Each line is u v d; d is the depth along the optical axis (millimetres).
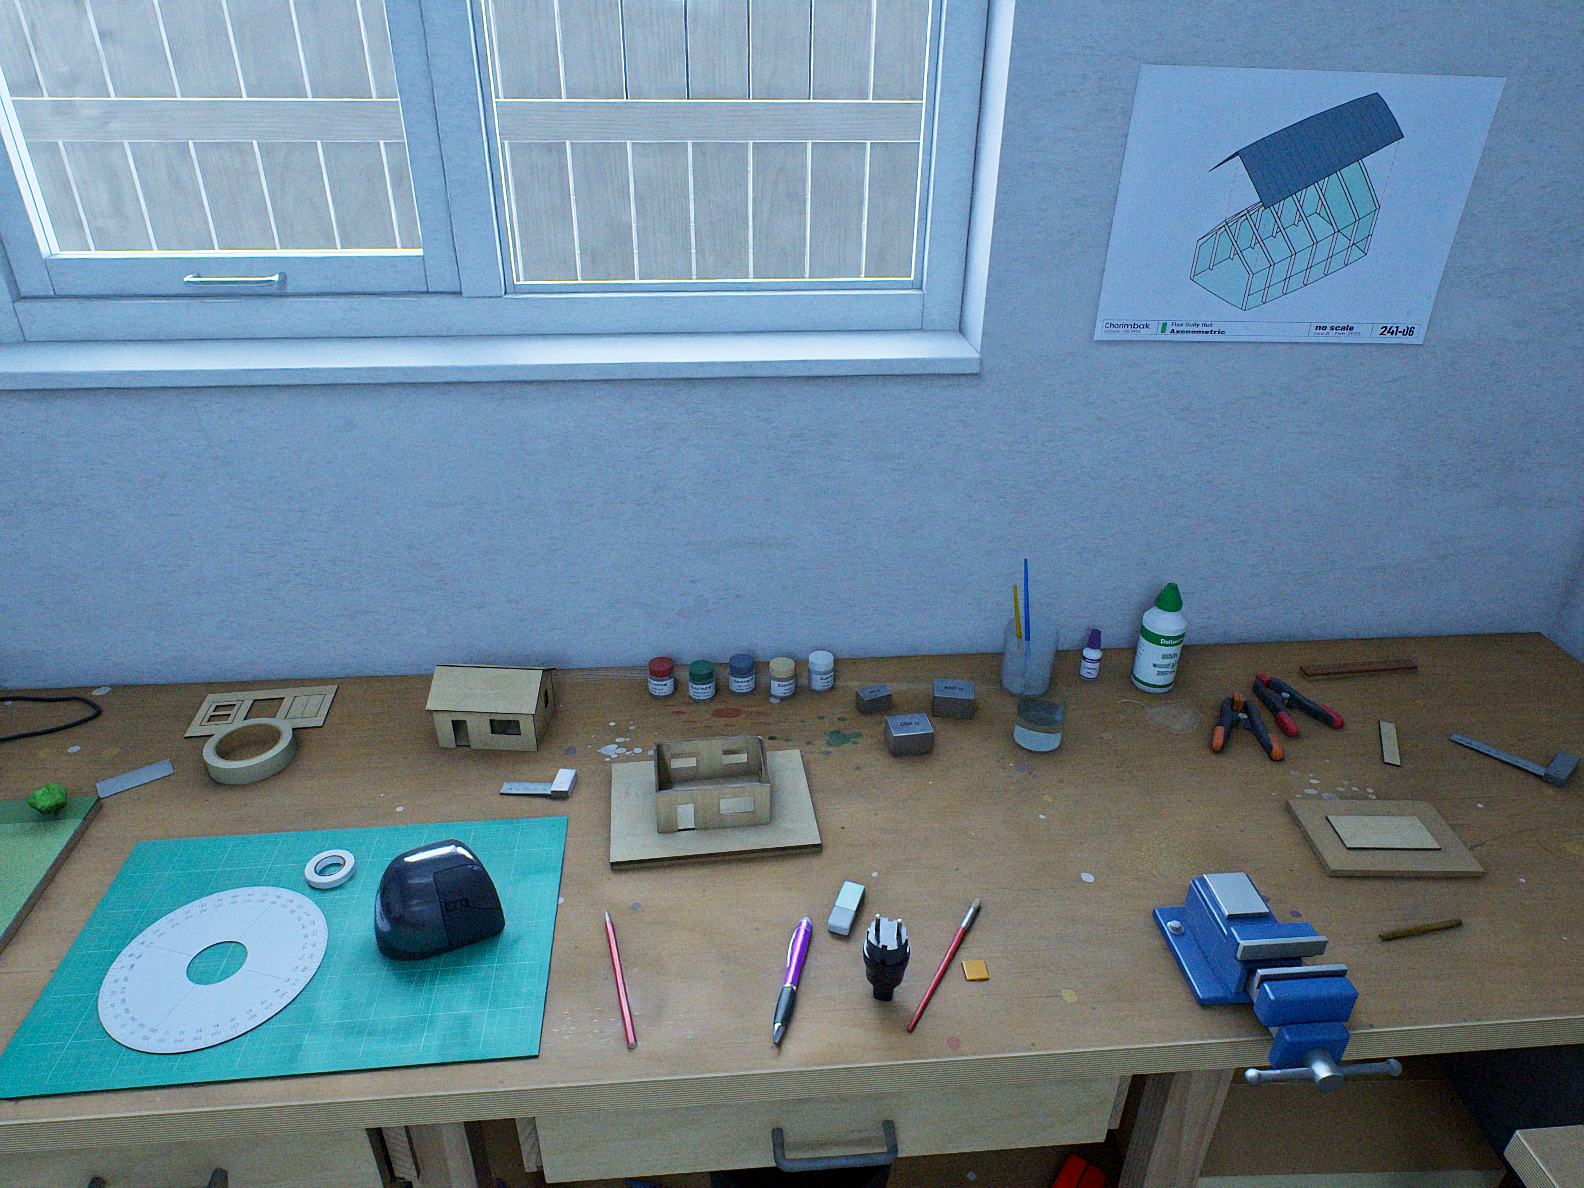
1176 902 1038
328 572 1319
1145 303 1232
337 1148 885
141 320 1248
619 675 1384
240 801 1158
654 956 973
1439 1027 914
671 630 1402
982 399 1279
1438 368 1308
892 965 892
